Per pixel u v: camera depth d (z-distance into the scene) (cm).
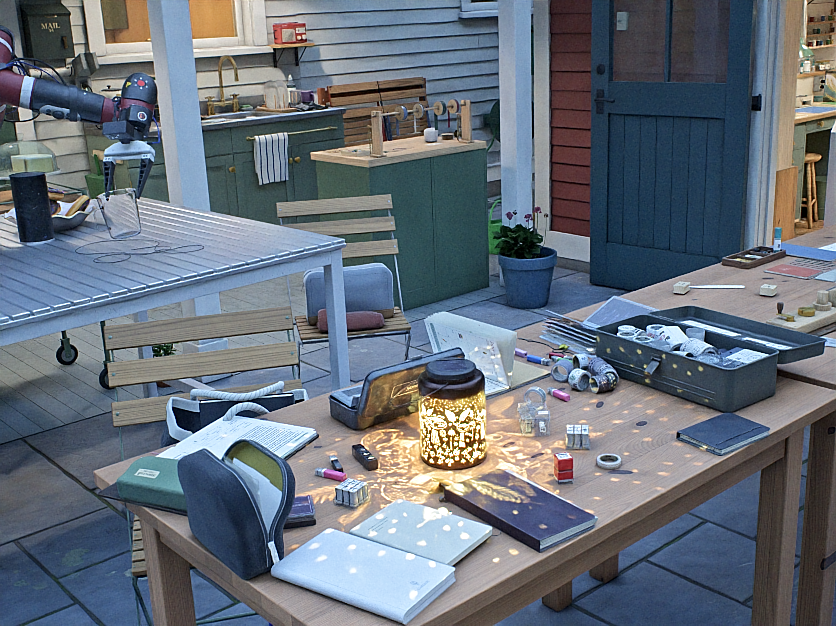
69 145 585.5
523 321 495.8
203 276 257.2
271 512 143.6
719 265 292.4
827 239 317.4
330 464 174.7
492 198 814.3
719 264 293.5
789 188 525.0
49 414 403.7
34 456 364.9
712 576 271.0
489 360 205.0
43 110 277.0
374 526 149.5
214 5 796.1
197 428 216.4
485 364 206.8
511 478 162.7
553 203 589.4
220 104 634.6
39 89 274.3
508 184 538.6
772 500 201.5
